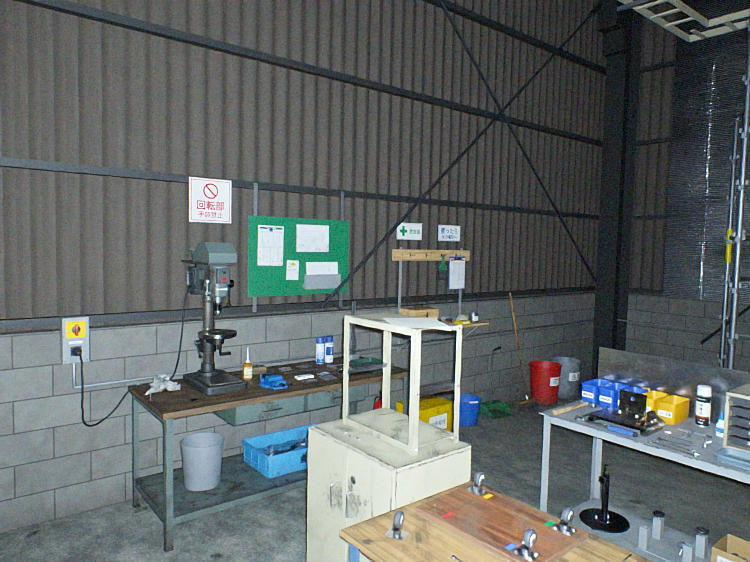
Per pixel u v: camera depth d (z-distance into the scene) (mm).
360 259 4926
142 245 3740
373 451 2077
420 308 5029
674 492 4016
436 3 5241
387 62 4982
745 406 2526
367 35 4812
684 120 6683
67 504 3469
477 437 5079
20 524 3314
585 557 1635
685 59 6660
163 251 3830
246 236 4238
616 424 2887
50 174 3375
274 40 4284
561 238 6932
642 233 7230
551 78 6561
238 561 3025
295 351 4450
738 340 6282
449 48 5468
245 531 3340
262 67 4239
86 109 3502
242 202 4209
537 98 6411
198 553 3094
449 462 2095
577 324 7082
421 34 5214
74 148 3448
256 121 4218
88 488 3540
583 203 7159
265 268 4230
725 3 6312
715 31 5934
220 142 4038
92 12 3396
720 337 5967
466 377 5787
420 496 2007
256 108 4210
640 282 7260
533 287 6631
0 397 3210
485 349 5954
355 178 4865
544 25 6438
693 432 2710
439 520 1797
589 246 7359
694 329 6623
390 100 5025
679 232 6756
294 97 4420
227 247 3539
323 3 4538
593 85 7145
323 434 2259
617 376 3344
